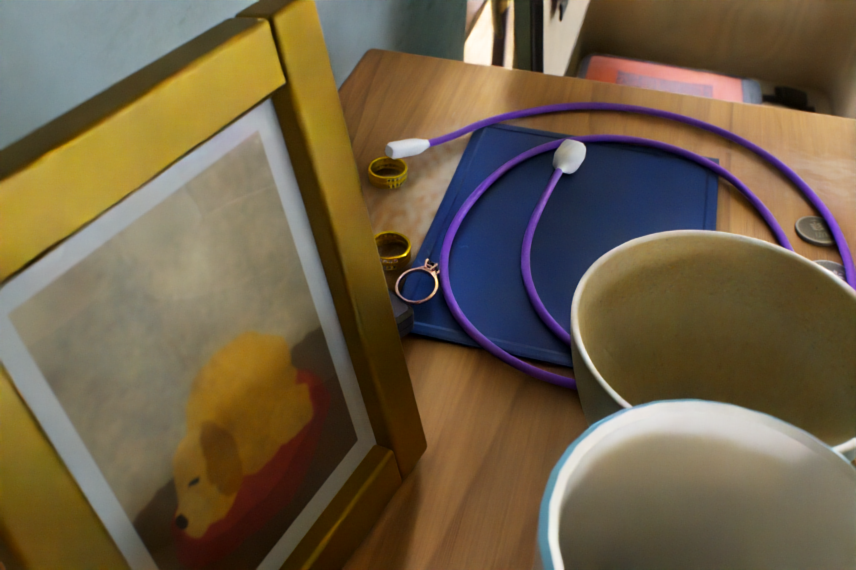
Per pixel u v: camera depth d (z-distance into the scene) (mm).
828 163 457
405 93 507
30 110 293
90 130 164
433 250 396
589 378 252
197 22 389
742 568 236
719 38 1085
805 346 295
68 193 162
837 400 280
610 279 295
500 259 392
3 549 169
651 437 212
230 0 415
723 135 472
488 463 309
